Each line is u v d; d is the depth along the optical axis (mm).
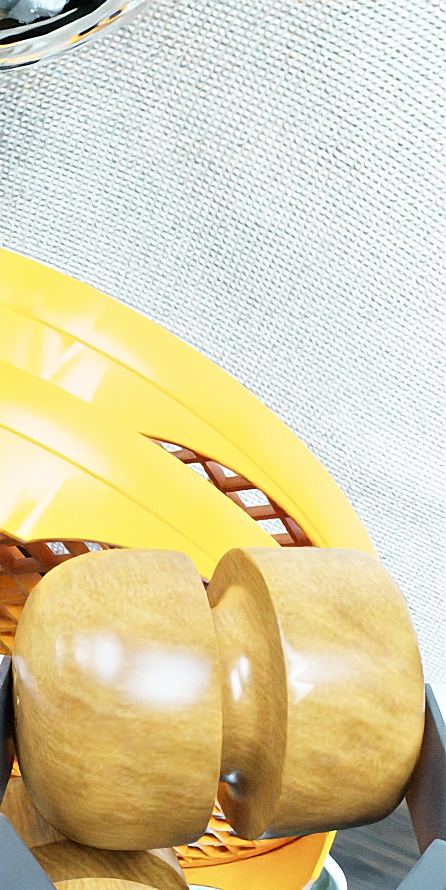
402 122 295
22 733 176
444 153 297
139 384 305
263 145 309
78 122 319
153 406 305
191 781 167
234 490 338
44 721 168
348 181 310
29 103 319
